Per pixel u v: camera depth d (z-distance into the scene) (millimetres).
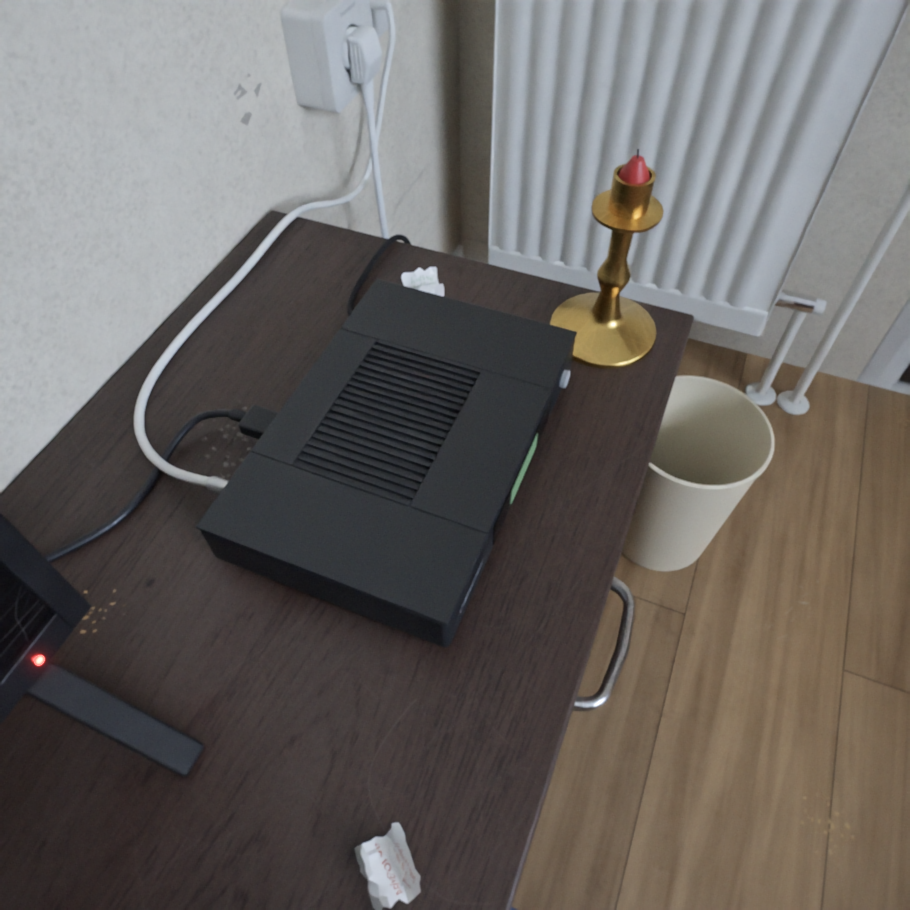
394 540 407
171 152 539
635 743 809
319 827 357
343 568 397
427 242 1088
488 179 1119
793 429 1078
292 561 400
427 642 414
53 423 512
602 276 517
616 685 849
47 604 344
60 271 478
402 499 426
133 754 379
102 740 384
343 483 432
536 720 387
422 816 359
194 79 539
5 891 342
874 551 951
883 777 783
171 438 509
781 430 1077
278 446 449
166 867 347
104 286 518
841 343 1094
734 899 717
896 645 873
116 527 465
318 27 603
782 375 1144
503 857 348
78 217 478
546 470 487
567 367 515
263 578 441
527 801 363
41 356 484
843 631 885
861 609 902
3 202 425
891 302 1013
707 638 882
